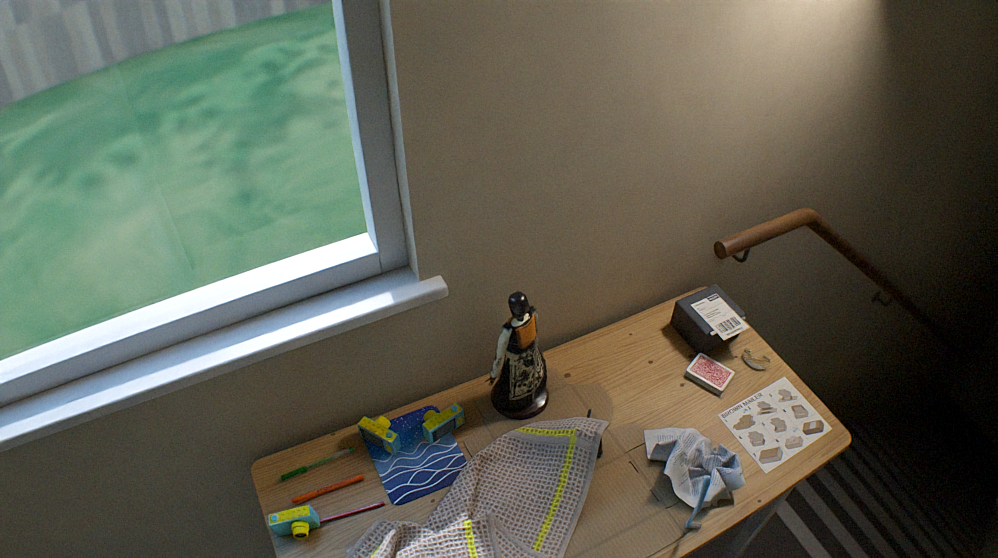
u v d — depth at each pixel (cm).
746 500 106.2
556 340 136.6
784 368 128.1
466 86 86.6
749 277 160.3
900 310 258.5
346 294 105.1
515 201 105.1
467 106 88.9
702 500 95.4
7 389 85.0
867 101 135.4
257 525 132.2
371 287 106.2
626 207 119.0
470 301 116.0
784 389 124.0
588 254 122.8
